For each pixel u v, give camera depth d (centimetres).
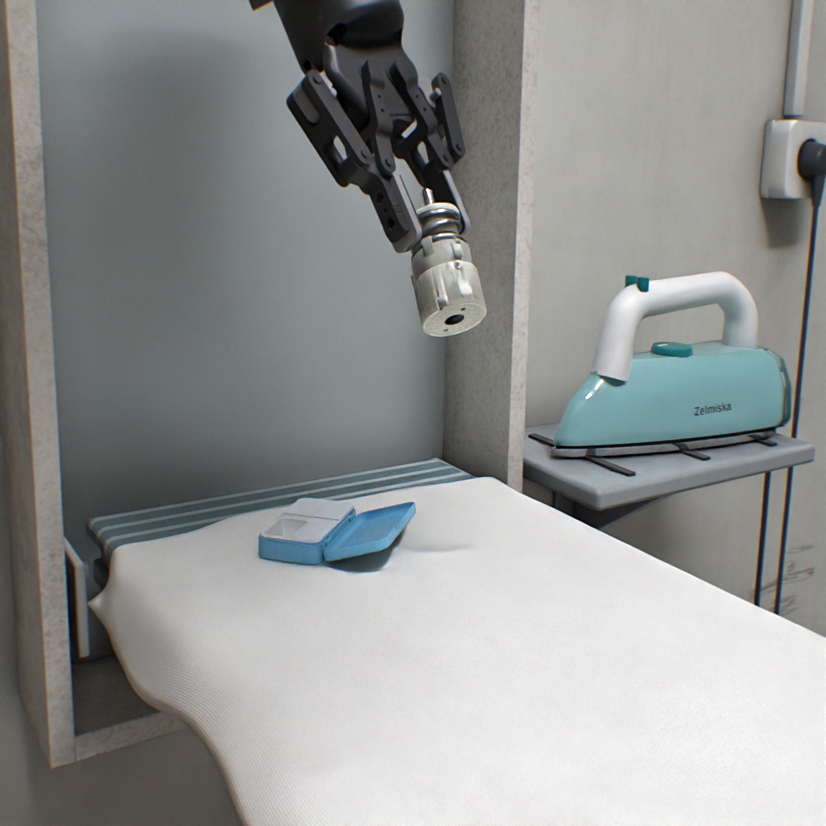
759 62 114.2
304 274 86.3
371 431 92.9
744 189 116.5
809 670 54.6
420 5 88.0
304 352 87.7
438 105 66.3
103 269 76.9
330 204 86.5
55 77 72.6
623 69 103.2
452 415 95.9
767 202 119.1
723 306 101.8
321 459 90.5
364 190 61.0
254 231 83.1
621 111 104.1
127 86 75.5
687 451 95.3
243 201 82.2
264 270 84.2
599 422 92.9
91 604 68.1
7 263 67.7
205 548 69.8
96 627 81.6
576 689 52.4
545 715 49.9
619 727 49.0
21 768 81.1
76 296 76.1
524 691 52.1
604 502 85.0
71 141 74.0
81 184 74.9
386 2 61.2
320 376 88.9
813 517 135.4
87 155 74.8
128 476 80.9
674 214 110.9
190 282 80.9
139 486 81.5
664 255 111.2
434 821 41.5
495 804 42.8
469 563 68.4
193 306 81.4
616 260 107.4
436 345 95.3
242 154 81.4
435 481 85.9
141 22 75.3
